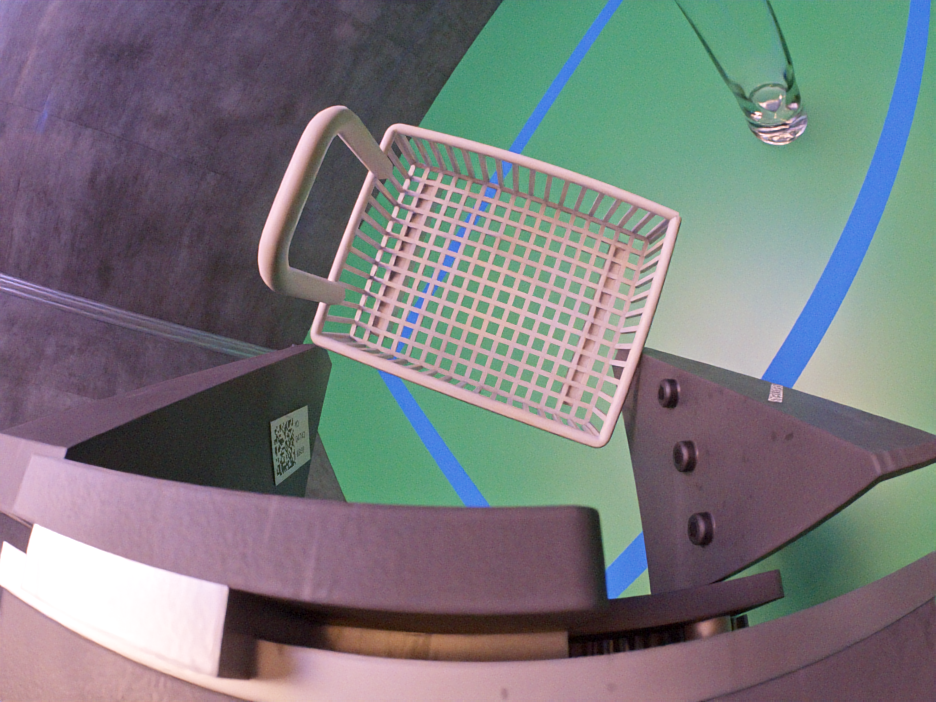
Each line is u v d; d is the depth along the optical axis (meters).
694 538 0.069
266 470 0.087
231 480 0.072
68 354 0.424
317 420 0.121
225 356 0.656
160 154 0.470
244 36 0.440
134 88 0.399
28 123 0.326
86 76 0.347
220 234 0.579
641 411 0.108
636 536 0.278
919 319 0.167
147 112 0.428
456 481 0.412
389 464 0.493
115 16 0.323
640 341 0.108
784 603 0.192
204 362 0.608
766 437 0.055
